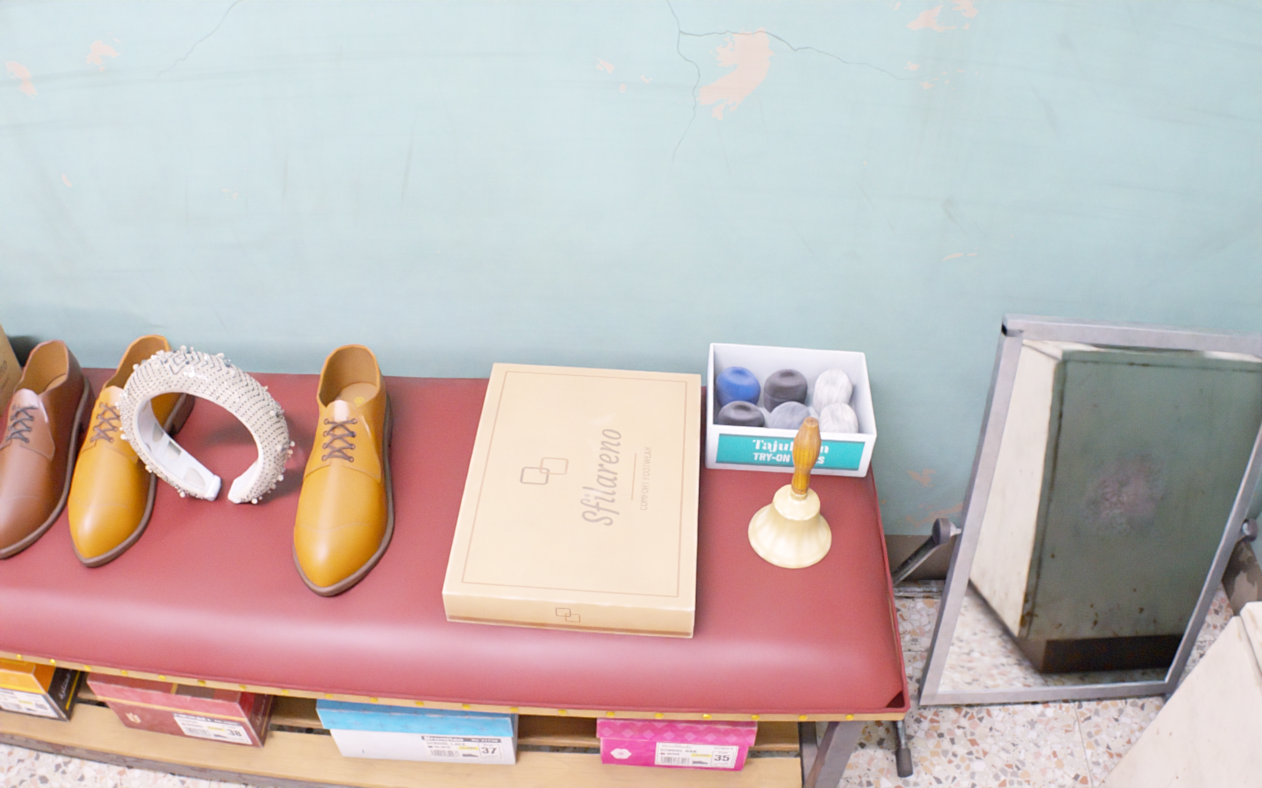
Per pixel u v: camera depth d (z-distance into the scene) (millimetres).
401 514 1014
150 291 1155
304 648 914
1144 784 1022
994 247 1100
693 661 917
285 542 983
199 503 1011
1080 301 1149
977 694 1302
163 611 919
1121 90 952
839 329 1190
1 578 924
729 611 948
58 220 1077
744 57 952
